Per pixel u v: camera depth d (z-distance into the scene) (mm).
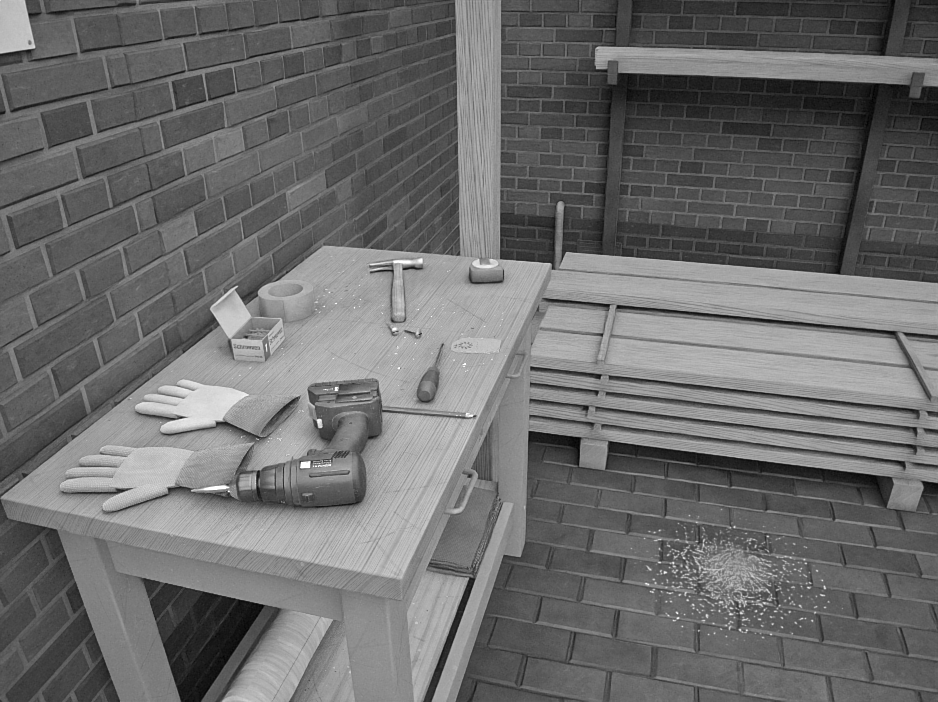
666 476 2538
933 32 2931
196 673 1645
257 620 1722
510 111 3524
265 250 1757
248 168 1644
